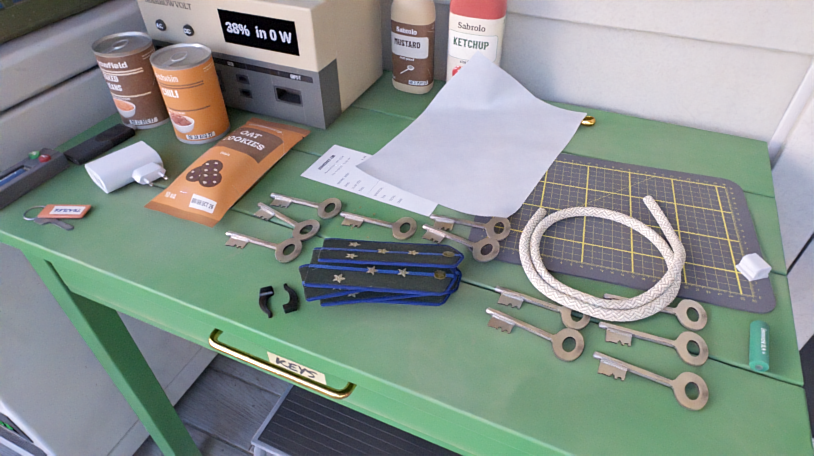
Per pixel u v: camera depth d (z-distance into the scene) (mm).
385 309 494
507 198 613
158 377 1116
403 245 528
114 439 1044
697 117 763
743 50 693
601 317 473
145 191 634
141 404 898
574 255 542
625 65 763
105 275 536
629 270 525
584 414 413
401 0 734
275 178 653
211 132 711
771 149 746
